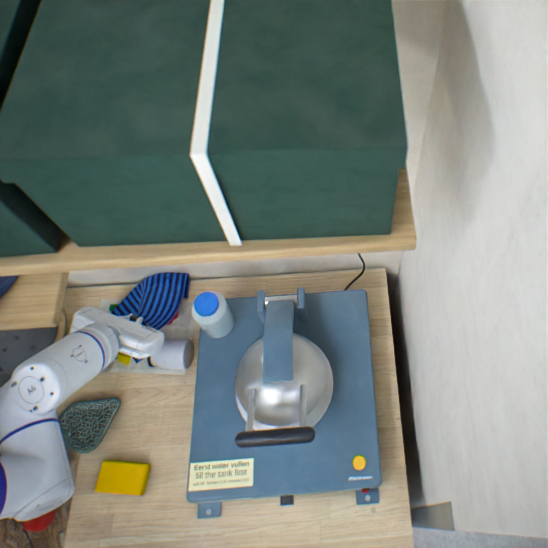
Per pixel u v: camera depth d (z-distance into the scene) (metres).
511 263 0.549
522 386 0.536
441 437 1.013
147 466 1.249
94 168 0.468
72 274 1.446
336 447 1.207
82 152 0.457
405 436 1.643
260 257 0.616
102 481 1.228
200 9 0.549
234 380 1.277
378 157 0.477
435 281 0.989
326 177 0.508
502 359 0.598
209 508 1.220
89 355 1.103
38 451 1.033
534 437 0.509
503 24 0.535
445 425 0.966
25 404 1.020
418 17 0.788
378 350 1.415
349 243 0.612
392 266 1.562
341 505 1.235
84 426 1.305
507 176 0.547
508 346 0.574
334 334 1.336
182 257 0.602
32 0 0.576
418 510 1.407
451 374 0.887
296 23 0.540
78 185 0.498
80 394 1.349
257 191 0.523
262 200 0.538
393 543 1.199
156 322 1.375
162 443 1.295
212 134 0.469
